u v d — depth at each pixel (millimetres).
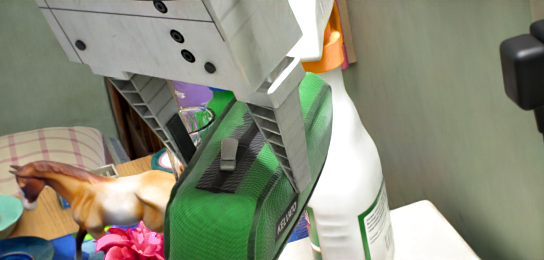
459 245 1161
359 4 1336
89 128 2570
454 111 1168
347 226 1097
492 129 1096
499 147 1093
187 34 756
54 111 2829
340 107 1088
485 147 1123
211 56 757
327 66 1070
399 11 1229
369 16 1316
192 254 799
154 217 1595
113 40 800
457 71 1133
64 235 1790
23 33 2757
